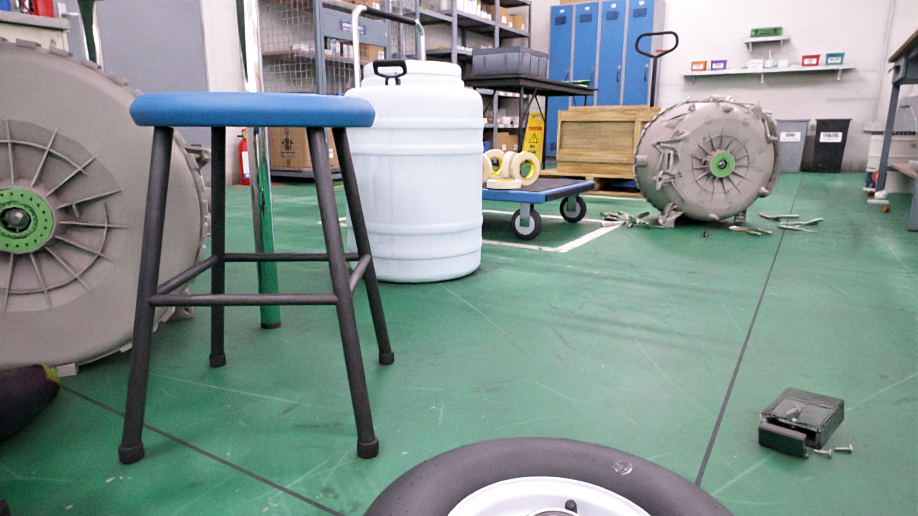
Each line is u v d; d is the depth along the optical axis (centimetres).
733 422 82.0
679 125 236.7
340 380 95.2
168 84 375.2
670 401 88.3
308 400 88.2
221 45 404.3
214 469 70.2
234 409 85.3
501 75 380.9
